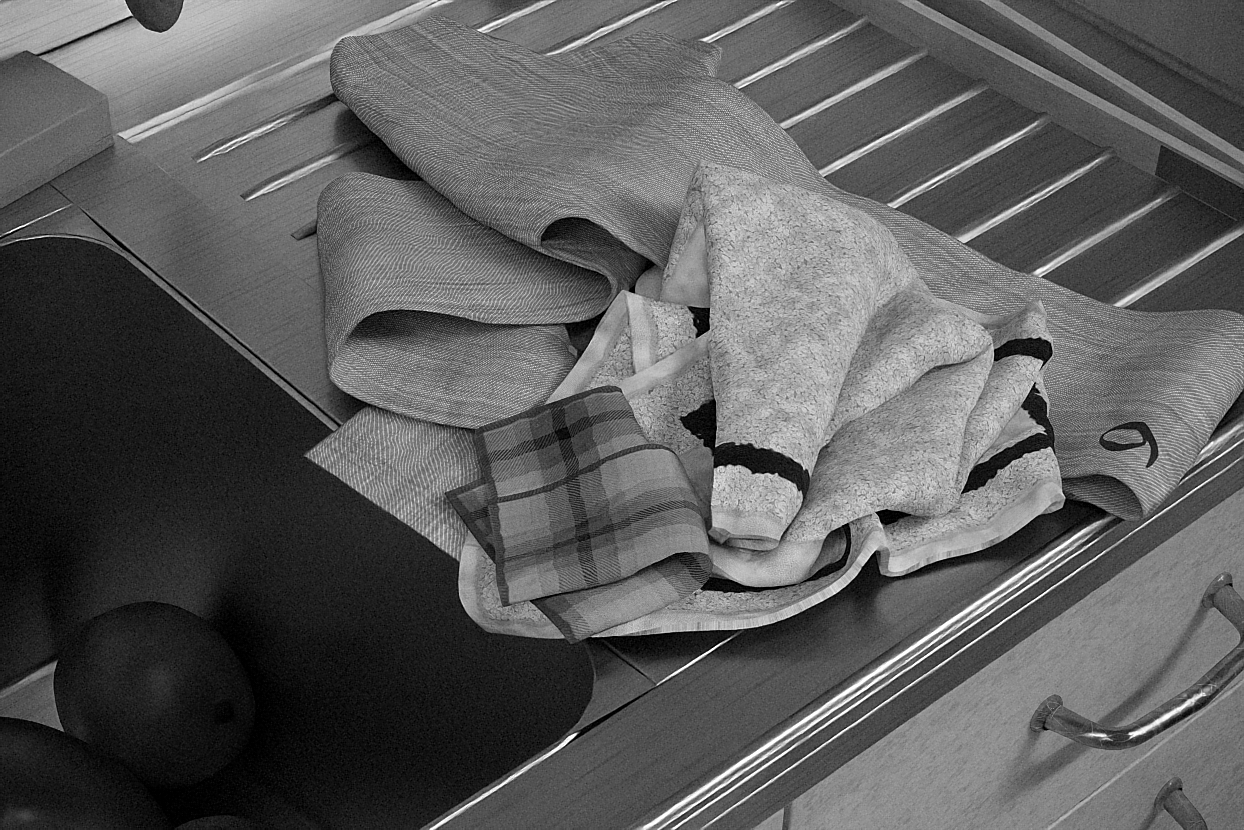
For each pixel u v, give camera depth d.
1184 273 1.329
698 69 1.400
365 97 1.378
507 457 1.186
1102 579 1.202
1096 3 1.886
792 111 1.418
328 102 1.417
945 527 1.171
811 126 1.414
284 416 1.249
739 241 1.234
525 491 1.173
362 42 1.415
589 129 1.366
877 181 1.379
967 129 1.416
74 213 1.332
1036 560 1.161
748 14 1.486
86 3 1.436
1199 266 1.333
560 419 1.188
